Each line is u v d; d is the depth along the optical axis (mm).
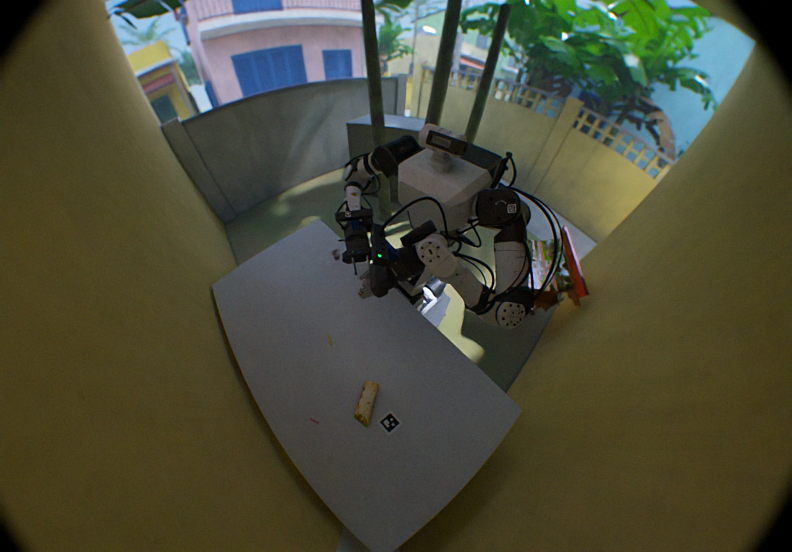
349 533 468
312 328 853
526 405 968
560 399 747
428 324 880
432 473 557
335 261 1059
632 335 562
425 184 489
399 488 528
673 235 534
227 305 893
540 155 2412
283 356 778
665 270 522
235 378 705
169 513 135
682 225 476
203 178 1727
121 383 218
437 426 653
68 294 154
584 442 440
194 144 1421
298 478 558
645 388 356
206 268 1068
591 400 561
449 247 822
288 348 798
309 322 868
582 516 233
